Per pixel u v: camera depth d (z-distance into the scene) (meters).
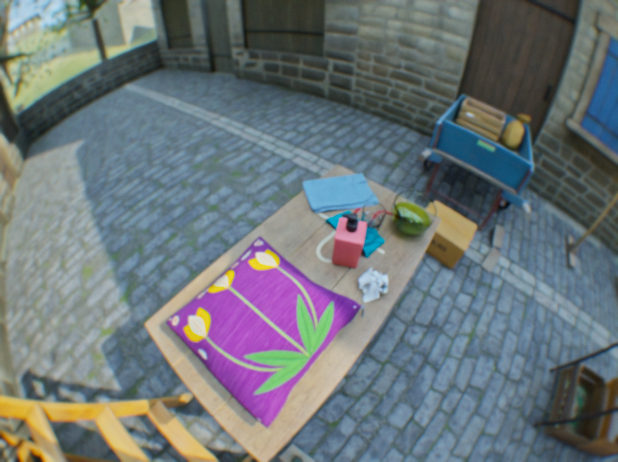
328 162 2.276
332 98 3.283
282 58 3.343
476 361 1.096
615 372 0.709
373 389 1.051
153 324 0.584
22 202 1.990
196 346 0.507
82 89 4.278
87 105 4.605
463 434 0.828
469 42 1.737
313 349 0.518
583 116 1.268
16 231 1.631
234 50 3.835
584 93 1.148
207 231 1.717
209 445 0.823
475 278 1.458
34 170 2.563
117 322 1.200
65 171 2.394
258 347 0.486
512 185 1.313
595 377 0.682
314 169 2.203
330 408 0.992
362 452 0.839
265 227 0.831
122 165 2.348
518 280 1.422
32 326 1.005
